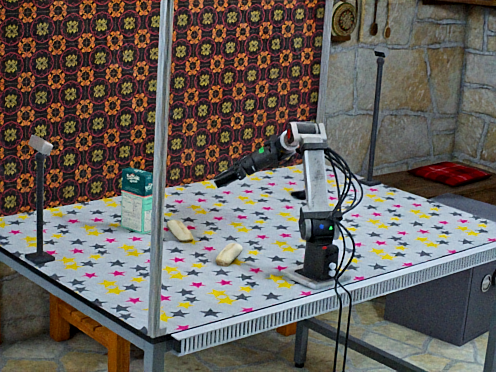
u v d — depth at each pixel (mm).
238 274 2836
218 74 3563
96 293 2650
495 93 5384
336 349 2757
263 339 4401
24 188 3186
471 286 4372
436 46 5353
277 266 2911
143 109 3400
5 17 2991
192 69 3486
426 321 4521
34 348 4173
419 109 5396
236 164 3217
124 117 3359
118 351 3895
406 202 3554
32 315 4250
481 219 3425
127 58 3307
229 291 2719
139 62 3341
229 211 3347
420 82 5344
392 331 4551
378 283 2857
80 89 3224
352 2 4901
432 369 4212
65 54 3156
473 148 5547
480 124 5489
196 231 3146
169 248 2994
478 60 5434
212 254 2969
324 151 2881
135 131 3402
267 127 3772
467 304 4385
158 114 2283
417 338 4494
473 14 5413
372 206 3488
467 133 5563
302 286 2781
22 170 3165
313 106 3894
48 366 4032
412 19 5189
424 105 5408
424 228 3301
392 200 3566
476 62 5446
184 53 3447
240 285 2762
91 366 4060
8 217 3159
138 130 3409
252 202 3451
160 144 2292
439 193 4946
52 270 2777
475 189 5095
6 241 2961
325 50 3833
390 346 4404
